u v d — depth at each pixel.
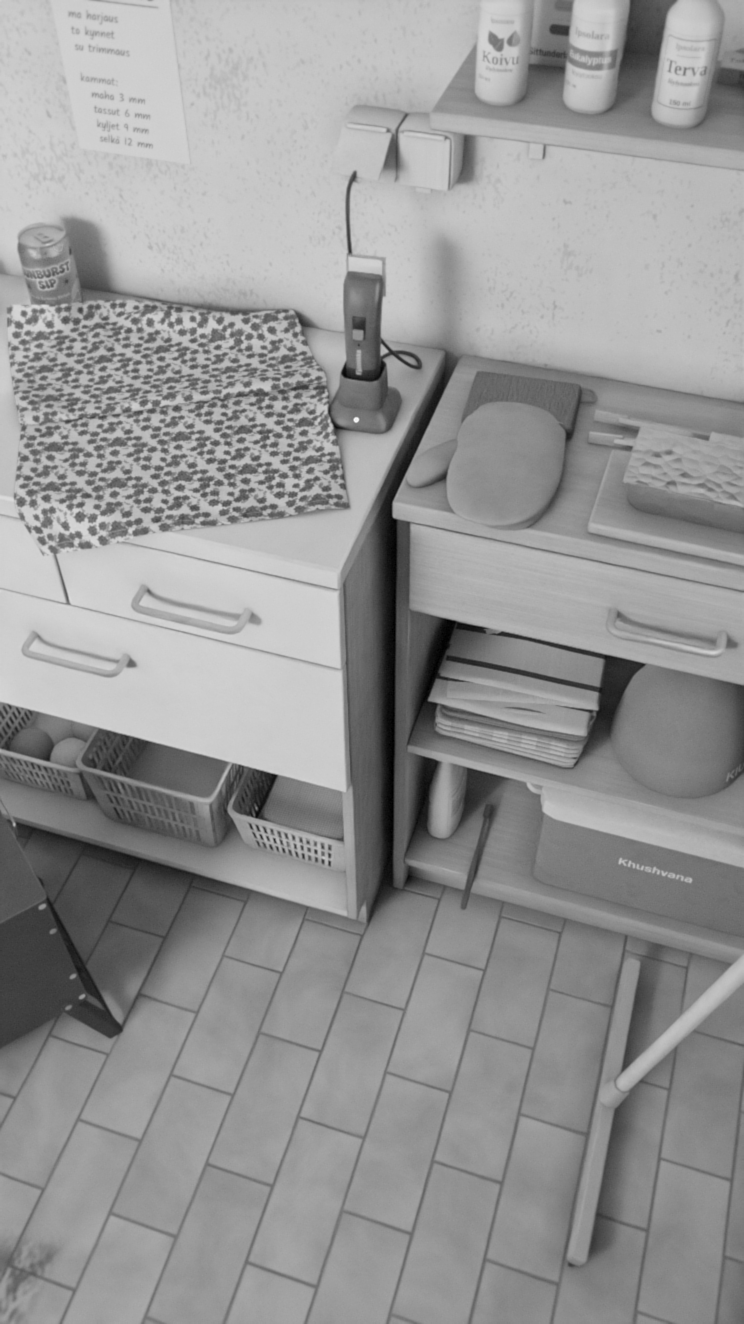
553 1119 1.683
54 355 1.471
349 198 1.230
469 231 1.346
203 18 1.263
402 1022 1.785
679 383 1.404
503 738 1.604
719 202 1.233
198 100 1.334
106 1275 1.554
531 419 1.334
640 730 1.552
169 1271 1.556
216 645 1.370
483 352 1.459
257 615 1.305
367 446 1.346
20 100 1.406
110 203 1.472
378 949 1.864
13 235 1.556
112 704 1.535
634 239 1.292
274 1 1.226
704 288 1.307
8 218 1.539
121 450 1.343
